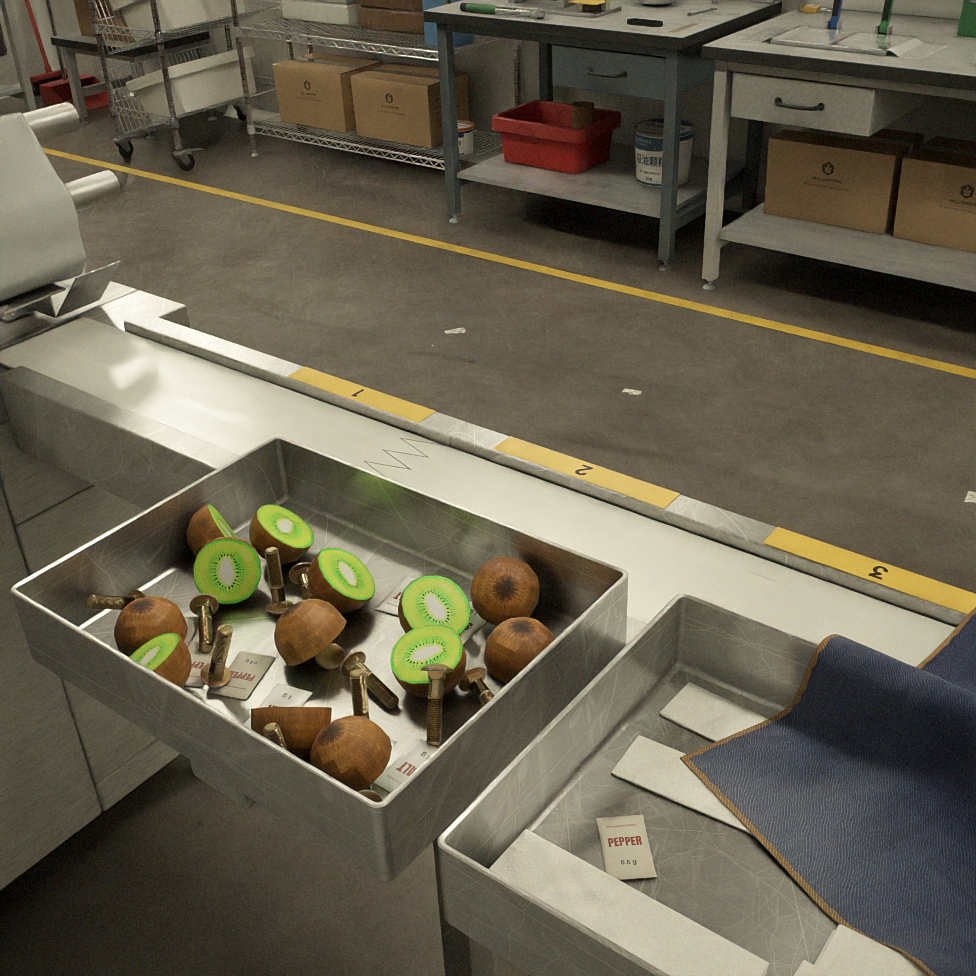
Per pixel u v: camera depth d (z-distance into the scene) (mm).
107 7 5331
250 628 933
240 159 5137
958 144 3488
